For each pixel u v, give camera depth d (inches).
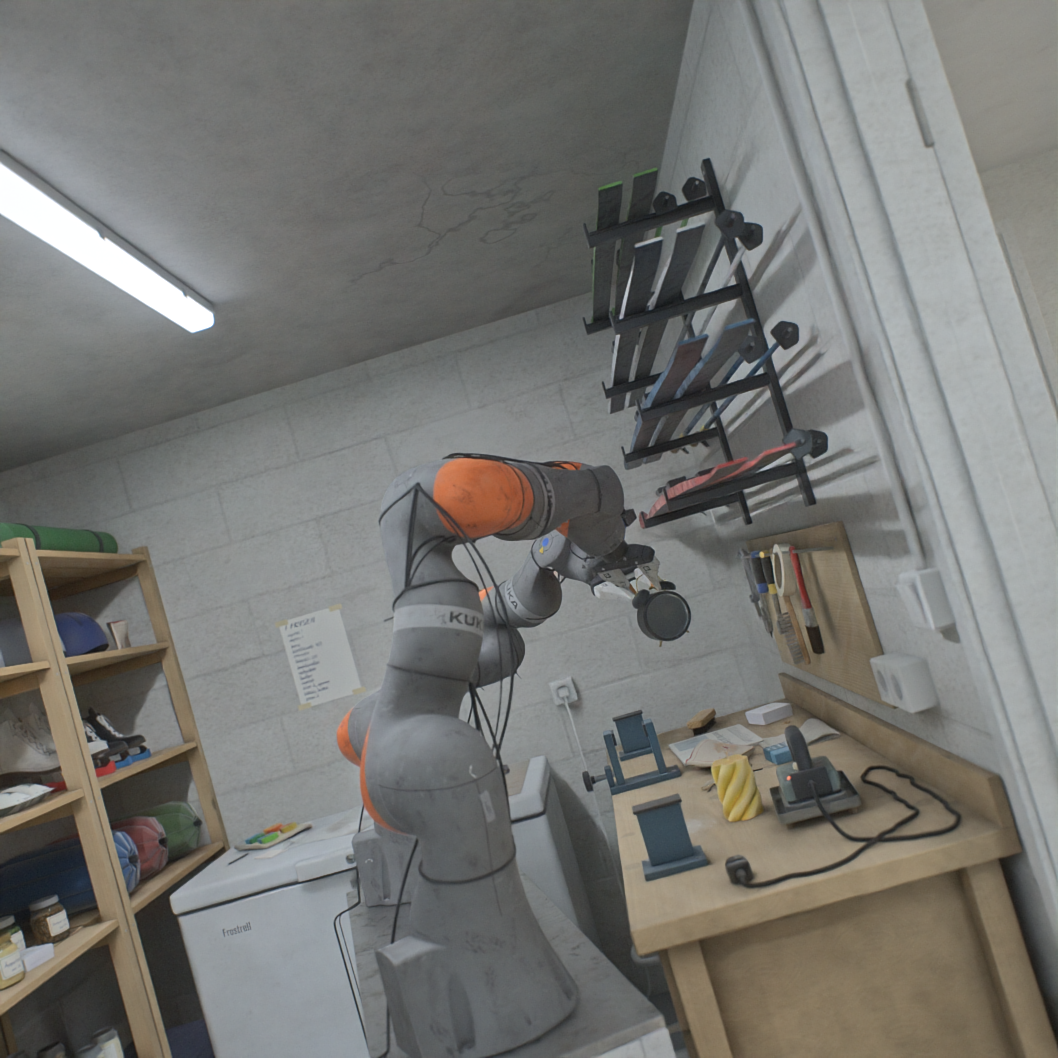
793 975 56.84
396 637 59.02
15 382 104.00
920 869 53.80
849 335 55.87
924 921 56.51
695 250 63.69
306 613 133.45
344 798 132.30
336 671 132.81
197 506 134.85
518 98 75.21
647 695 130.37
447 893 54.31
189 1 54.11
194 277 90.65
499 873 55.21
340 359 130.13
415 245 98.45
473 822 54.13
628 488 131.44
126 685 134.59
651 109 83.62
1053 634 50.56
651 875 62.00
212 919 107.01
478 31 64.89
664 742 105.57
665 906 56.81
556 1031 53.42
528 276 118.49
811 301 62.54
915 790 64.62
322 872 104.89
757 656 128.14
